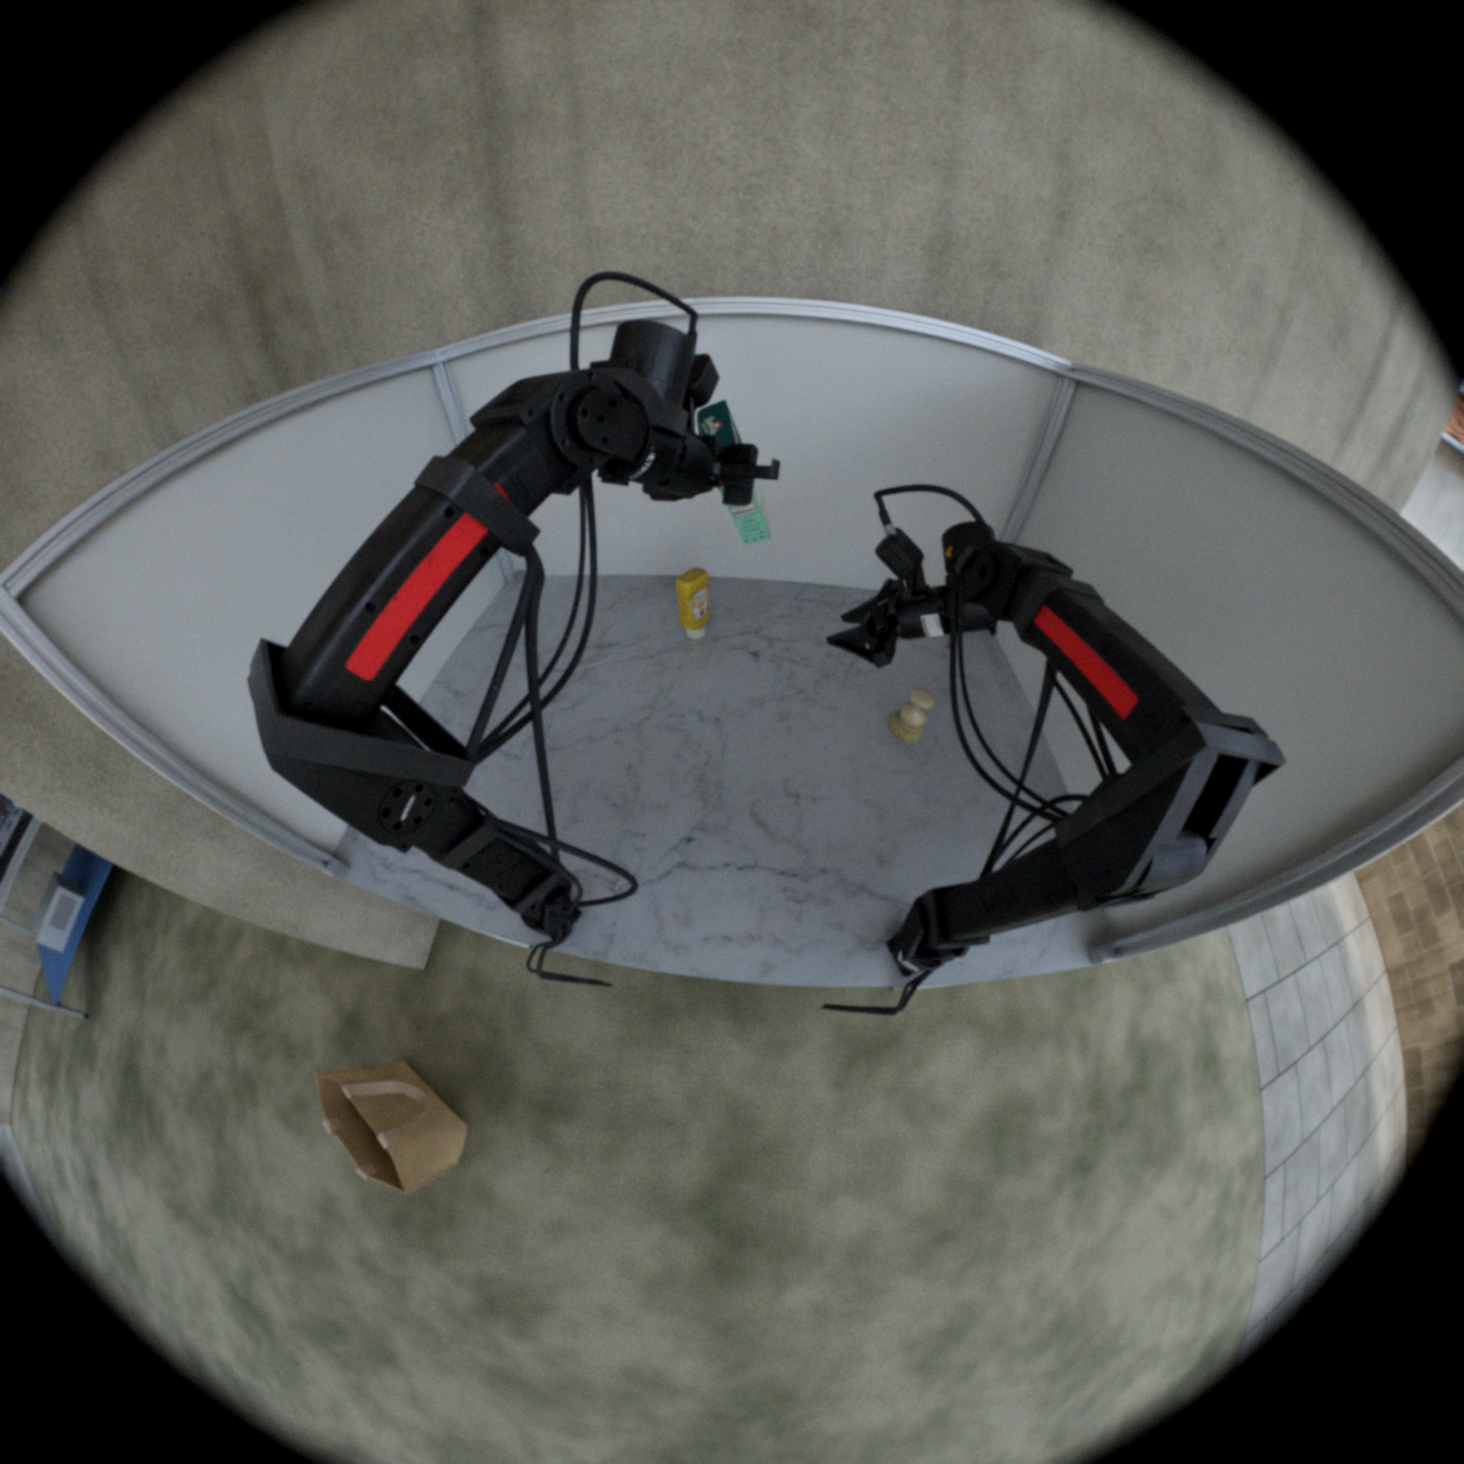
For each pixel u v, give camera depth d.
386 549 0.144
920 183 0.287
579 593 0.331
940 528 0.778
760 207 0.376
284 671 0.134
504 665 0.208
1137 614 0.412
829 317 0.473
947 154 0.228
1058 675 0.609
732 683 0.745
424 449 0.620
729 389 0.623
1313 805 0.143
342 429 0.425
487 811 0.266
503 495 0.174
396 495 0.586
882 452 0.674
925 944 0.355
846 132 0.239
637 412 0.207
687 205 0.381
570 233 0.418
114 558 0.156
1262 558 0.195
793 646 0.807
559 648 0.319
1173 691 0.129
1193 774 0.107
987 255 0.357
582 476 0.211
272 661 0.151
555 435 0.179
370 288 0.430
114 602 0.167
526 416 0.161
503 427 0.165
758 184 0.342
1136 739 0.150
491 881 0.304
